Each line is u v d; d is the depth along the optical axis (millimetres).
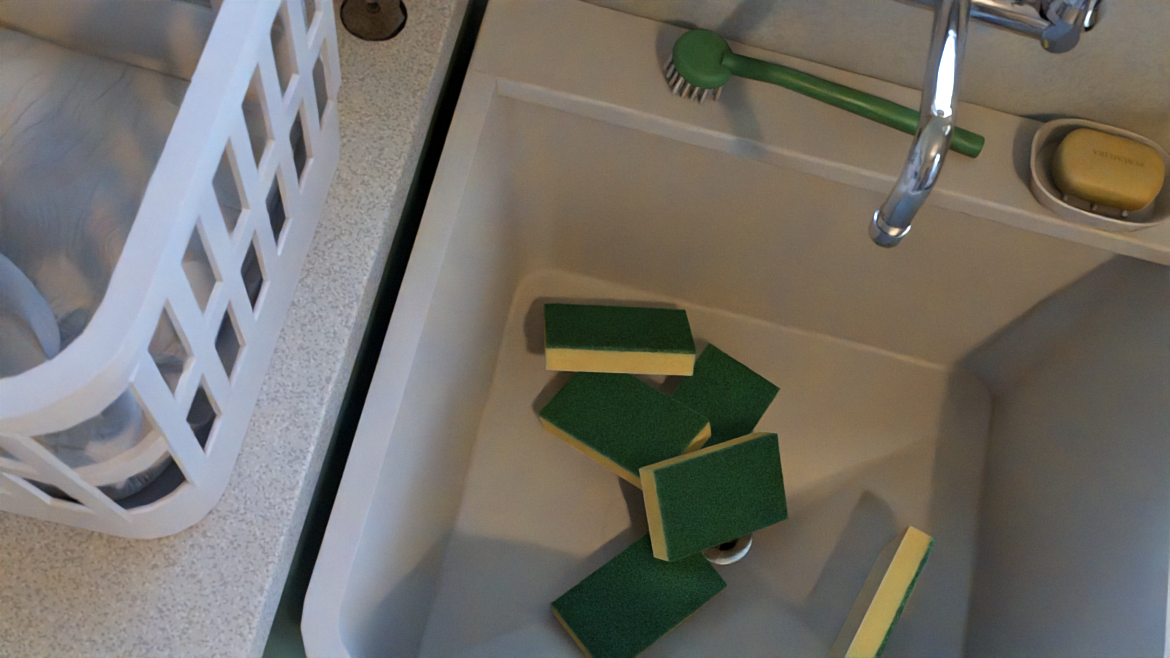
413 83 801
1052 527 991
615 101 858
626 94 861
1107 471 921
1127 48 827
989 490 1145
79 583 667
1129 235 884
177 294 519
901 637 1101
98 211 690
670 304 1177
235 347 720
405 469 822
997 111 904
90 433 607
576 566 1079
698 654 1069
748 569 1101
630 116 861
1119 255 969
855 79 894
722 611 1085
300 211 700
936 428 1175
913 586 1021
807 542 1118
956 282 1063
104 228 690
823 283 1104
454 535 1071
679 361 1088
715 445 1065
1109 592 873
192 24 734
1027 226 892
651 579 1054
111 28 752
